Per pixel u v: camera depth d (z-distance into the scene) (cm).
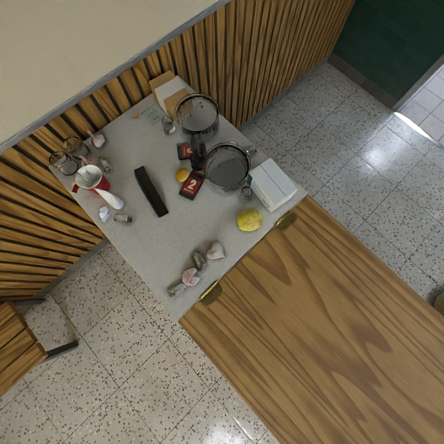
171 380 160.5
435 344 82.3
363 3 183.7
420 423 76.0
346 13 191.8
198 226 92.0
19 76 70.9
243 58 139.0
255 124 215.5
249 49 138.3
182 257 88.7
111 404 156.2
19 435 150.9
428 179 203.8
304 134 213.6
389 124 218.0
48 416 153.8
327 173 203.7
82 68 81.6
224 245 90.2
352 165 206.1
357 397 77.6
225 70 136.5
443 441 74.8
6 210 99.7
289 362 80.0
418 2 161.1
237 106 175.7
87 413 154.6
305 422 75.5
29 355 122.4
